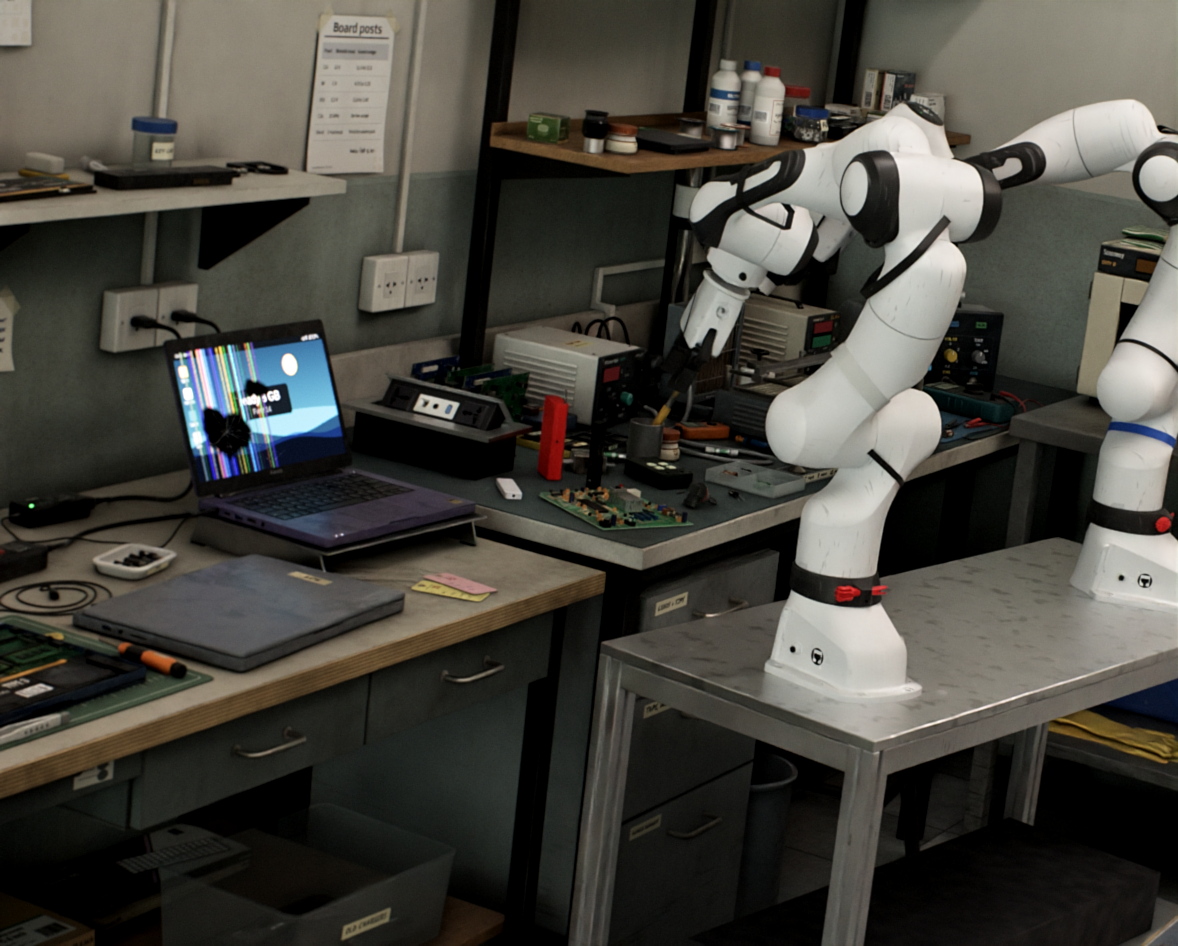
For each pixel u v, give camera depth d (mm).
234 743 3157
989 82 5477
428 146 4409
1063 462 5442
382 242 4354
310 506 3675
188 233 3917
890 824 5193
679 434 4399
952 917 4107
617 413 4583
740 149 4696
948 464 4782
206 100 3888
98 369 3805
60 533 3597
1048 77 5422
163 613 3245
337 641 3321
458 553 3777
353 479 3847
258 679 3142
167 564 3506
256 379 3762
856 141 3601
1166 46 5308
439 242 4498
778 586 5263
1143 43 5327
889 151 3567
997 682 3782
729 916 4437
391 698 3437
